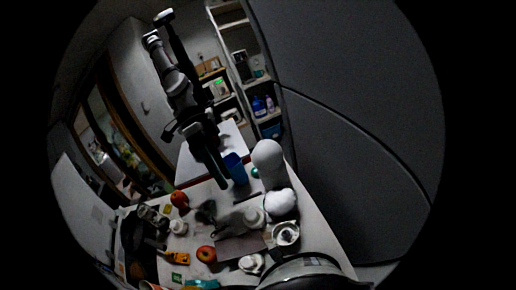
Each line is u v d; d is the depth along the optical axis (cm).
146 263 20.2
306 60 19.8
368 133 13.3
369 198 14.3
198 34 132.3
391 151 9.2
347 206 22.7
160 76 41.2
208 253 22.0
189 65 50.5
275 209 27.1
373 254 8.5
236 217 34.1
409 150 5.6
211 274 19.8
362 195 16.5
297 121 37.3
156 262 21.9
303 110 30.8
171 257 23.5
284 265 13.9
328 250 17.3
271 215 26.6
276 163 30.5
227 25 105.4
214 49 149.1
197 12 113.3
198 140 26.4
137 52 78.7
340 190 25.1
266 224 29.7
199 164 60.3
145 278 13.2
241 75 152.2
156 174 152.4
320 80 19.2
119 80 84.1
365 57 8.3
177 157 146.8
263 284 7.2
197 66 152.8
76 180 20.6
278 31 21.7
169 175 176.8
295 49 20.8
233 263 22.3
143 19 76.0
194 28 126.0
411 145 5.2
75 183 18.7
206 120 27.7
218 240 26.6
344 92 15.0
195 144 25.7
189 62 50.3
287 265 12.8
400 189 6.8
